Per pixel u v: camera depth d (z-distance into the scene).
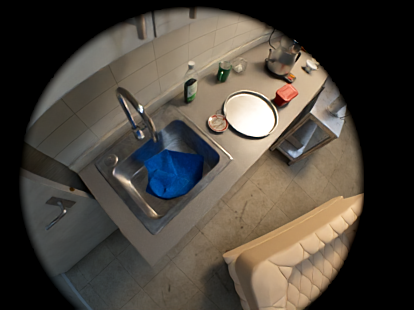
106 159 0.731
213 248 1.499
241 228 1.561
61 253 0.945
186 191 0.871
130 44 0.199
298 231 1.032
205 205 0.702
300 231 1.013
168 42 0.569
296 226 1.162
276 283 0.763
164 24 0.207
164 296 1.360
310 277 1.091
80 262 1.396
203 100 0.860
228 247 1.506
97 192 0.696
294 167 1.772
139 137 0.755
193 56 0.735
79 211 0.742
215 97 0.870
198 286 1.398
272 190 1.683
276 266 0.806
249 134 0.812
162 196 0.830
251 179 1.707
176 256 1.465
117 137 0.762
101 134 0.688
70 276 1.348
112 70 0.499
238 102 0.867
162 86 0.751
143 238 0.653
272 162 1.775
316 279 1.081
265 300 0.750
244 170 0.756
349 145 1.925
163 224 0.669
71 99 0.462
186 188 0.878
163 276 1.410
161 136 0.839
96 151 0.718
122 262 1.424
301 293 1.063
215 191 0.722
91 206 0.798
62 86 0.172
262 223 1.582
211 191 0.721
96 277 1.369
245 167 0.761
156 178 0.868
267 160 1.779
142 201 0.827
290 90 0.827
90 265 1.396
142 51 0.523
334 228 0.871
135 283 1.379
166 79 0.733
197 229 1.541
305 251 0.836
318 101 1.166
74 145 0.611
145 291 1.364
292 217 1.611
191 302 1.355
